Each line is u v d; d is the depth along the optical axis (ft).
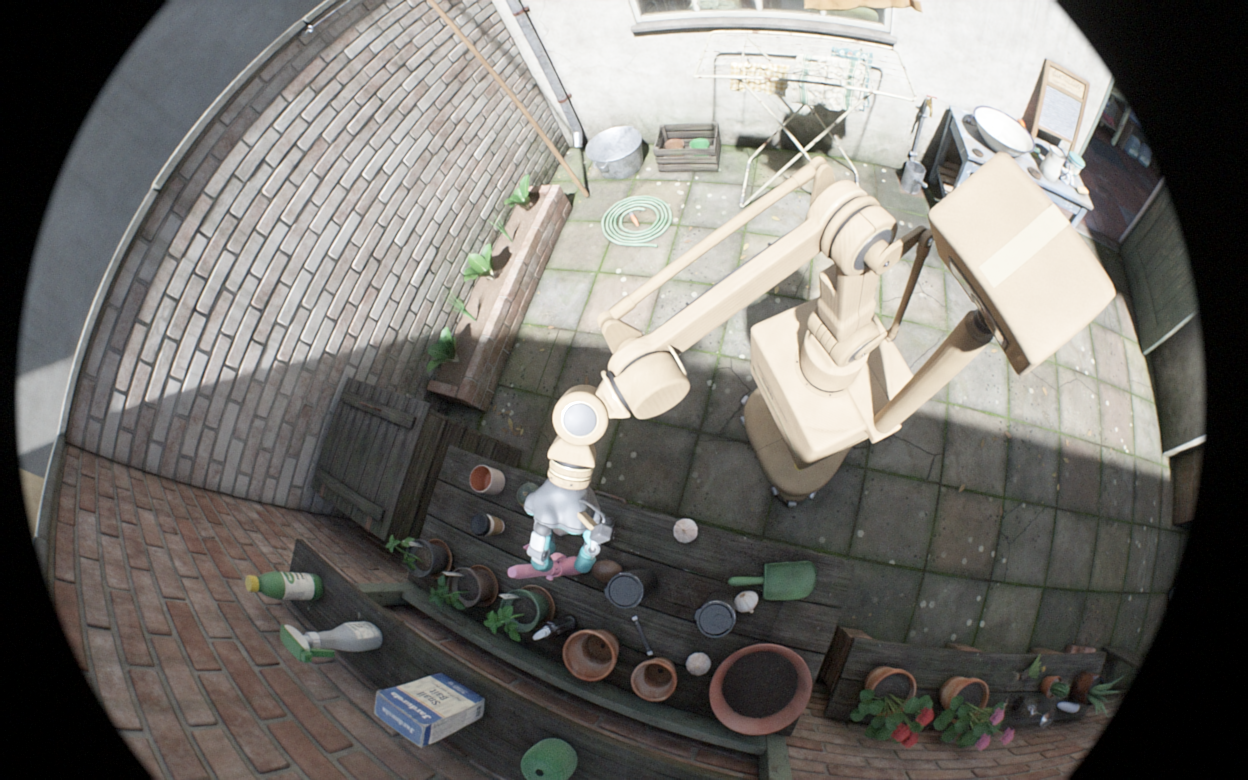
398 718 1.402
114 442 2.242
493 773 1.672
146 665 0.830
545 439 7.034
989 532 4.311
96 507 1.454
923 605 4.372
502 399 7.569
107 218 2.832
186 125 3.704
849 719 3.126
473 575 3.470
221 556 2.469
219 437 3.701
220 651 1.420
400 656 2.065
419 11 4.375
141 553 1.571
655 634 3.109
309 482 5.154
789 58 5.455
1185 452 2.134
